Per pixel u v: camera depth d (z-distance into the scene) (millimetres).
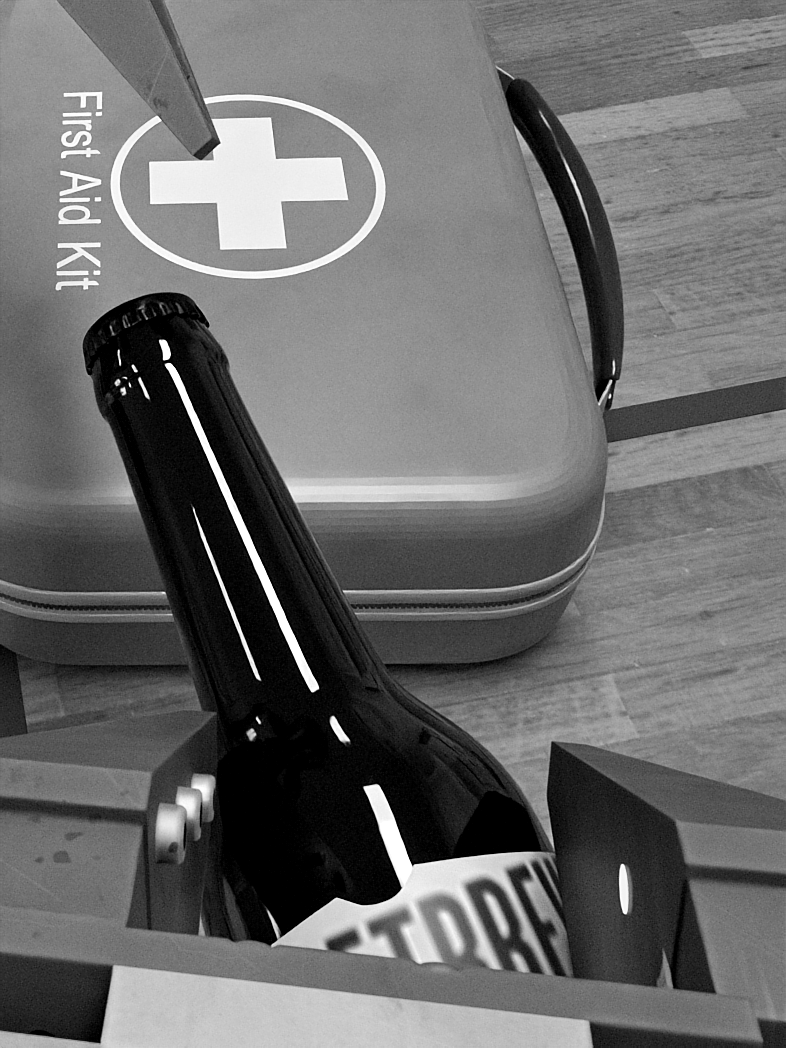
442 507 385
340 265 447
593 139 600
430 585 398
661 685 429
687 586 452
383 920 210
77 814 153
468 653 422
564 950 211
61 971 135
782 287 536
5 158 491
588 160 591
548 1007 127
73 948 135
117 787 154
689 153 590
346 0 545
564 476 389
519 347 420
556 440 395
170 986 131
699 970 137
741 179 577
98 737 187
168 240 459
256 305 437
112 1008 129
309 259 449
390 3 543
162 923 168
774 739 415
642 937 160
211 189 474
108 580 401
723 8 655
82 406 412
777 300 531
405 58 518
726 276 541
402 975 131
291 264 448
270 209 466
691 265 546
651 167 586
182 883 189
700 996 127
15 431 407
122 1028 128
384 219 460
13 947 135
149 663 432
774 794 404
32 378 421
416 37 527
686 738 418
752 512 469
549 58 639
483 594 398
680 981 145
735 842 143
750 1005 126
